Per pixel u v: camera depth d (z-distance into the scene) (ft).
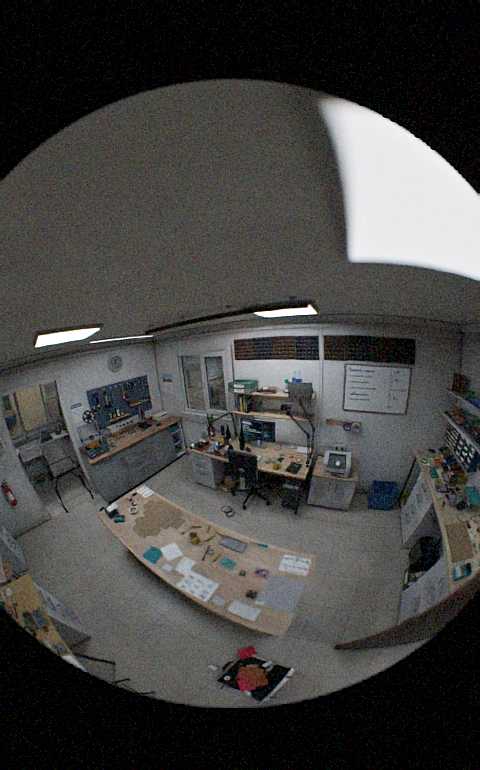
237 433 10.703
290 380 8.448
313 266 2.122
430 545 2.827
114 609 2.707
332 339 7.006
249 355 9.068
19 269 0.716
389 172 0.251
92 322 3.895
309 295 3.835
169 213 0.934
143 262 1.665
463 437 3.337
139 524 4.694
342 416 7.593
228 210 0.996
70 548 4.651
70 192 0.364
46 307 1.850
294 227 1.219
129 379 10.965
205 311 5.441
